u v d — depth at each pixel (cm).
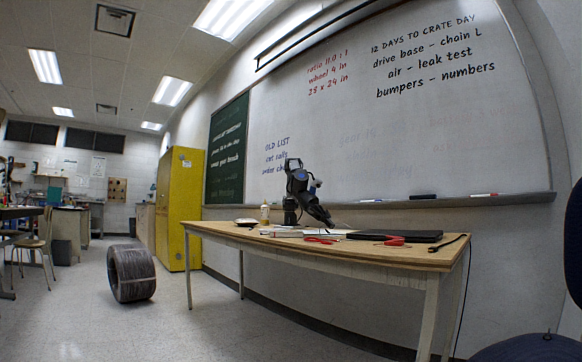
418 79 105.2
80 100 314.2
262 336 131.8
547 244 59.2
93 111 373.5
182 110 431.5
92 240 372.5
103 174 462.2
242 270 199.2
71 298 118.2
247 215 209.2
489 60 77.8
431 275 45.9
